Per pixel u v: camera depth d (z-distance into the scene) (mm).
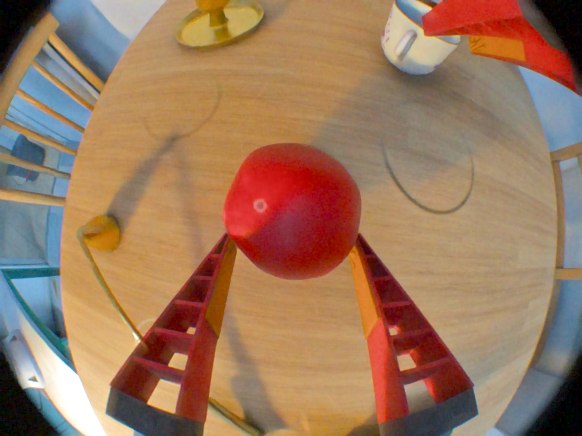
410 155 151
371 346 76
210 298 79
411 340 65
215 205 142
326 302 138
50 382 126
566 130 259
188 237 139
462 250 145
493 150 158
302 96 154
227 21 157
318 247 80
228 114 150
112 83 152
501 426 167
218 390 126
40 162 837
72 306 126
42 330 163
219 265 94
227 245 107
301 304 137
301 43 161
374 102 156
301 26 164
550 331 370
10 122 113
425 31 84
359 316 137
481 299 140
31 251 787
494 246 146
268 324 135
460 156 154
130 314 130
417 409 126
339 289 139
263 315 135
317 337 135
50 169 266
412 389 130
